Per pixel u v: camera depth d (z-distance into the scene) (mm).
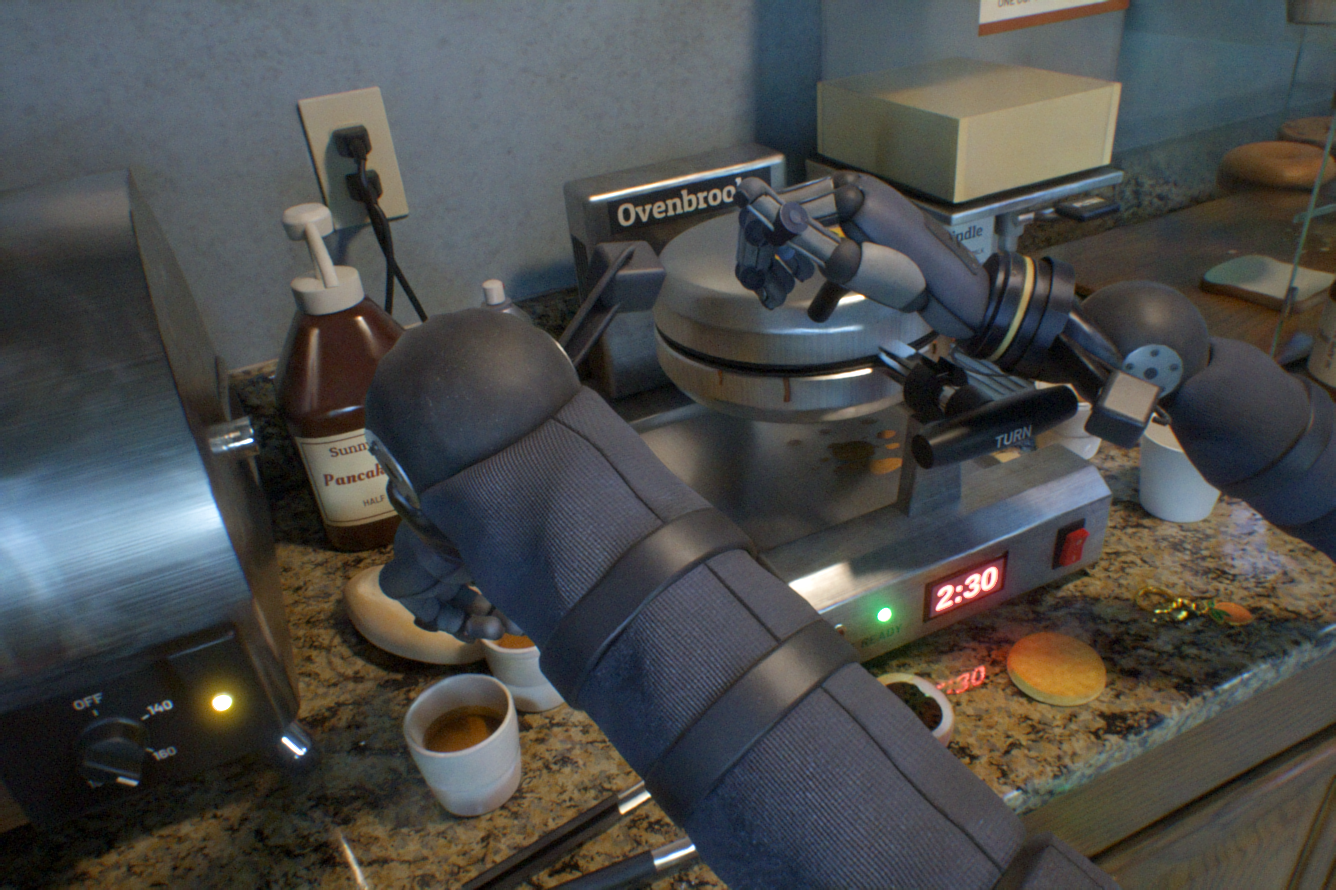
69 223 509
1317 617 633
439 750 563
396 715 635
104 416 470
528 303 963
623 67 911
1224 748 686
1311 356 849
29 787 501
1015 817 246
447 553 364
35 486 460
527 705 620
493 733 570
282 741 588
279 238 851
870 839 230
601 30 887
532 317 958
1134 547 712
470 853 538
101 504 470
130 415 474
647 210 829
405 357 299
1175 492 715
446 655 648
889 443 795
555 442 285
